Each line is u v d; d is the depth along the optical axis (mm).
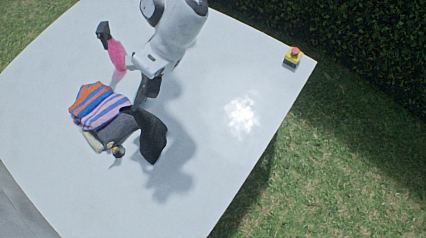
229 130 954
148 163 897
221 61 1091
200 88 1031
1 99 1015
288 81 1051
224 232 1527
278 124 966
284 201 1609
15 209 895
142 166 892
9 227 746
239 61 1092
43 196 832
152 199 843
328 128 1831
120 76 1058
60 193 840
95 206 826
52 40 1167
